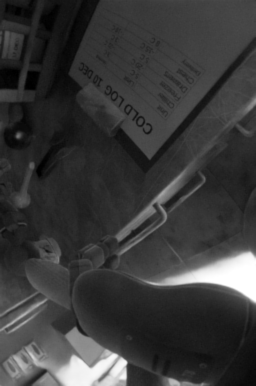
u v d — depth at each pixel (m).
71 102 0.274
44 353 1.487
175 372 0.051
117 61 0.189
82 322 0.078
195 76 0.144
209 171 0.943
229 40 0.112
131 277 0.075
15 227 0.243
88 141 0.276
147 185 0.229
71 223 0.396
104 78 0.210
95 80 0.221
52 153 0.361
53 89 0.295
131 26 0.161
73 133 0.294
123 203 0.268
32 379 1.297
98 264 0.137
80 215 0.359
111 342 0.068
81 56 0.221
